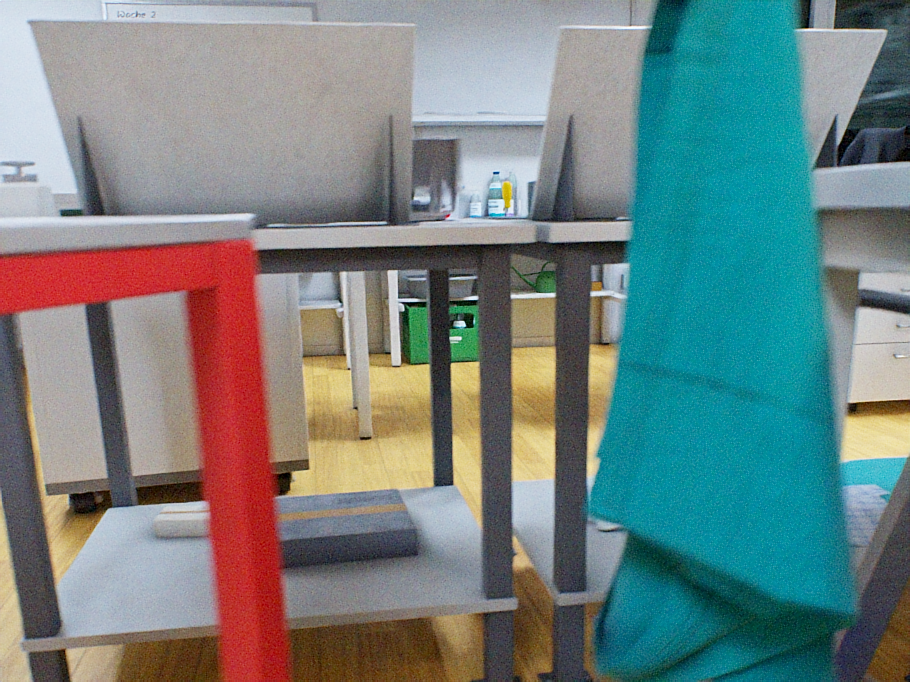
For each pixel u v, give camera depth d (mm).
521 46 4184
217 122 1113
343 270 1131
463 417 3078
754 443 387
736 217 386
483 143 4274
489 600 1277
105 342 1627
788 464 380
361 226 1139
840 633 781
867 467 1860
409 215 1366
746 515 388
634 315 417
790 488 379
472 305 4381
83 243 393
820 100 1212
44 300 381
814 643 481
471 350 4139
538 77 4233
